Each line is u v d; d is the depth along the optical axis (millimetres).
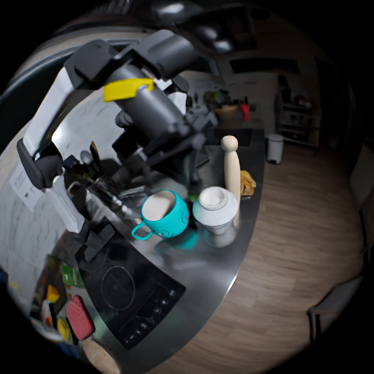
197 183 457
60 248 340
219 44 846
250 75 1279
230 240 262
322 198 747
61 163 180
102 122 473
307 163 1188
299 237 690
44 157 125
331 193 680
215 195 259
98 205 537
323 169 947
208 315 144
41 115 63
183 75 837
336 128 872
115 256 319
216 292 181
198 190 428
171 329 129
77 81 58
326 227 536
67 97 69
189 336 108
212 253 255
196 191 428
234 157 224
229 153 223
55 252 309
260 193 323
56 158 158
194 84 990
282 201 1042
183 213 277
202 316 145
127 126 304
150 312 168
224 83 1696
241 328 360
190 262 255
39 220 262
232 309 534
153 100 103
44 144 109
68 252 379
